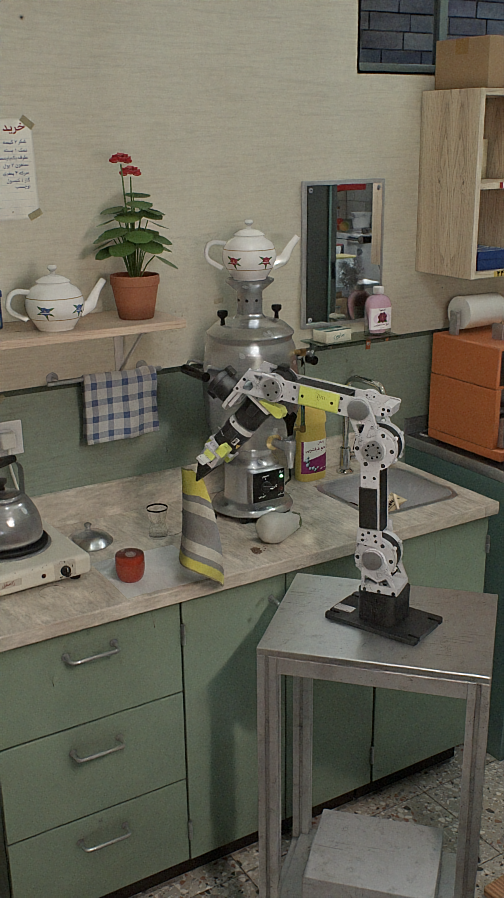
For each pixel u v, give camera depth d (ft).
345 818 7.546
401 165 9.051
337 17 8.293
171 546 7.674
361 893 6.864
